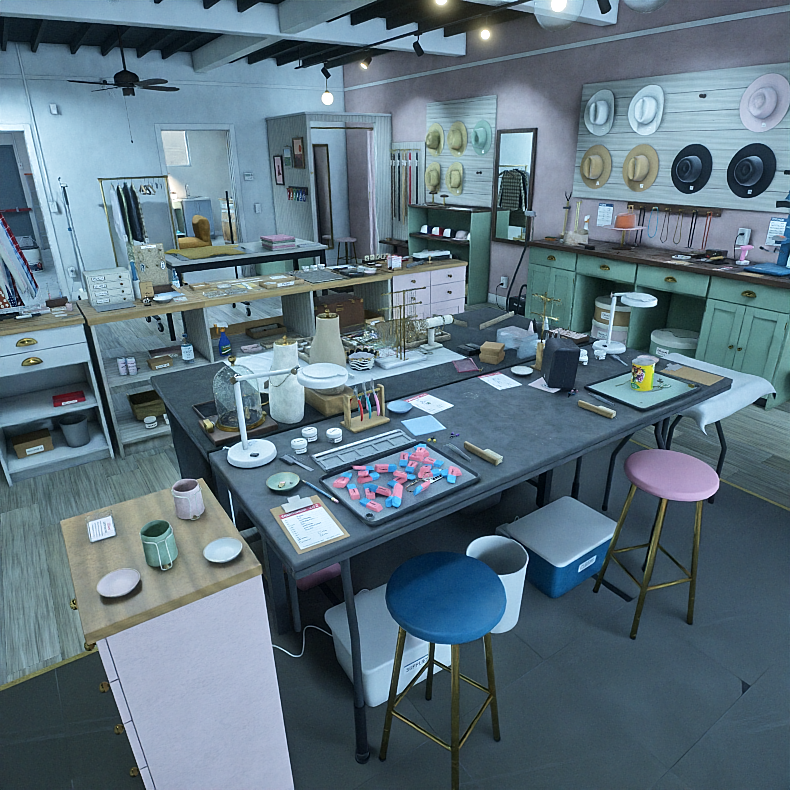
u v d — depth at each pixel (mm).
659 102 4558
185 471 2437
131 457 3439
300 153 7292
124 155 7096
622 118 4873
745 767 1640
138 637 1141
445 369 2243
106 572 1219
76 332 3060
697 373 2161
